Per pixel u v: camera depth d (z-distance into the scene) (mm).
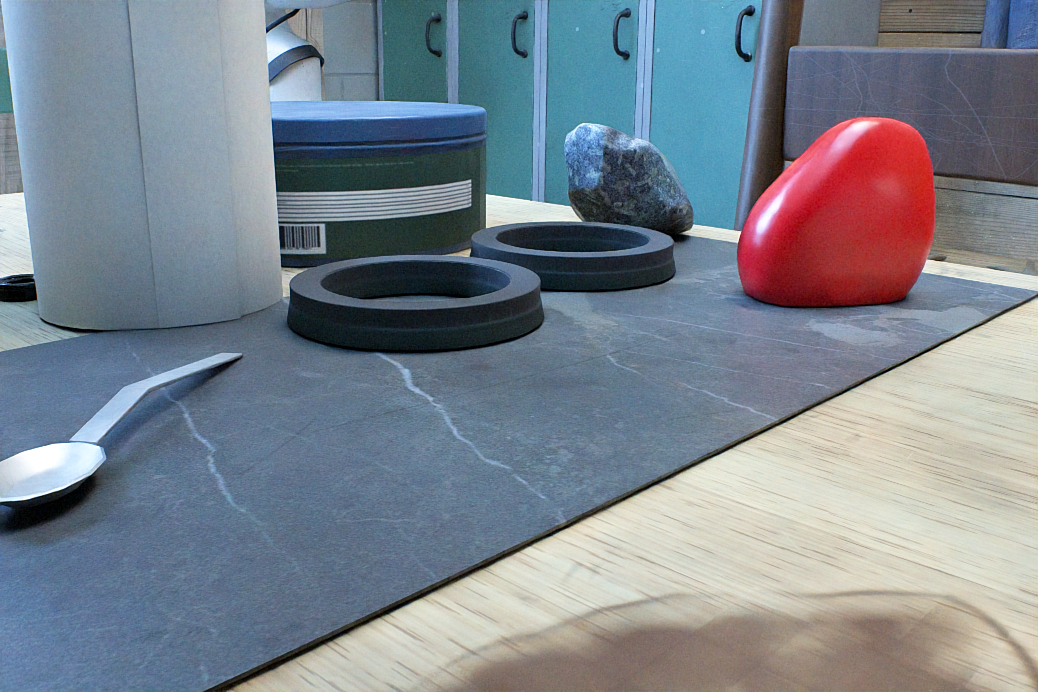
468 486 252
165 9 365
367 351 366
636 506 247
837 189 424
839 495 254
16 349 364
